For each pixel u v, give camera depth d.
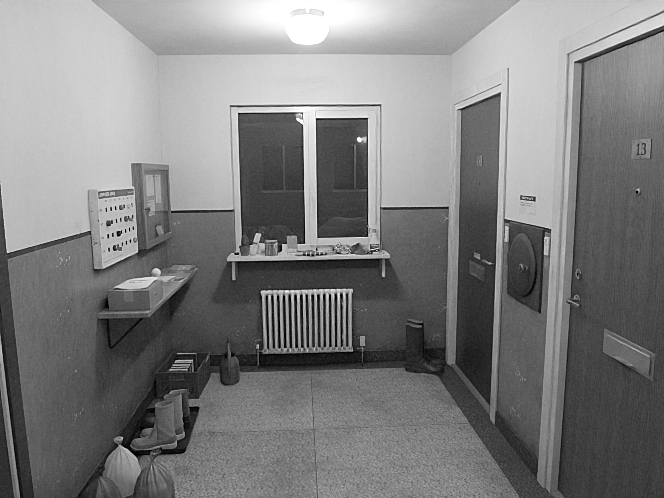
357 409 3.526
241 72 4.044
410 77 4.118
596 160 2.168
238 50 3.890
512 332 3.007
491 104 3.361
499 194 3.128
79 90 2.556
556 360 2.474
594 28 2.061
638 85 1.876
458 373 4.083
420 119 4.169
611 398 2.084
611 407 2.084
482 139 3.546
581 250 2.304
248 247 4.073
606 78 2.077
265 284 4.289
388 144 4.183
